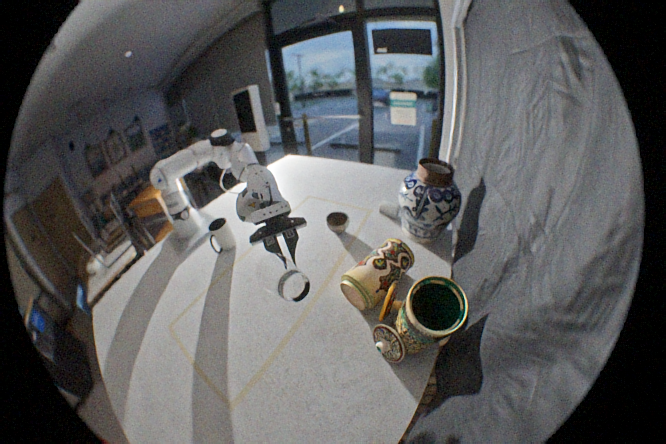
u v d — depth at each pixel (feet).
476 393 0.349
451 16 1.885
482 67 1.073
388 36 3.141
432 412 0.521
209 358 1.074
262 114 5.904
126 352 0.794
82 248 4.670
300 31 3.996
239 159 2.056
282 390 0.913
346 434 0.586
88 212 5.872
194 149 2.153
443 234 2.057
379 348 1.004
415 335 0.790
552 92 0.222
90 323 2.212
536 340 0.209
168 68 6.918
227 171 2.521
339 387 0.925
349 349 1.182
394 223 2.357
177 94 8.675
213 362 1.049
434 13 2.126
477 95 1.491
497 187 0.950
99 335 0.743
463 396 0.419
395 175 3.493
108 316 1.067
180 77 7.542
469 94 1.832
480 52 1.003
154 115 9.911
